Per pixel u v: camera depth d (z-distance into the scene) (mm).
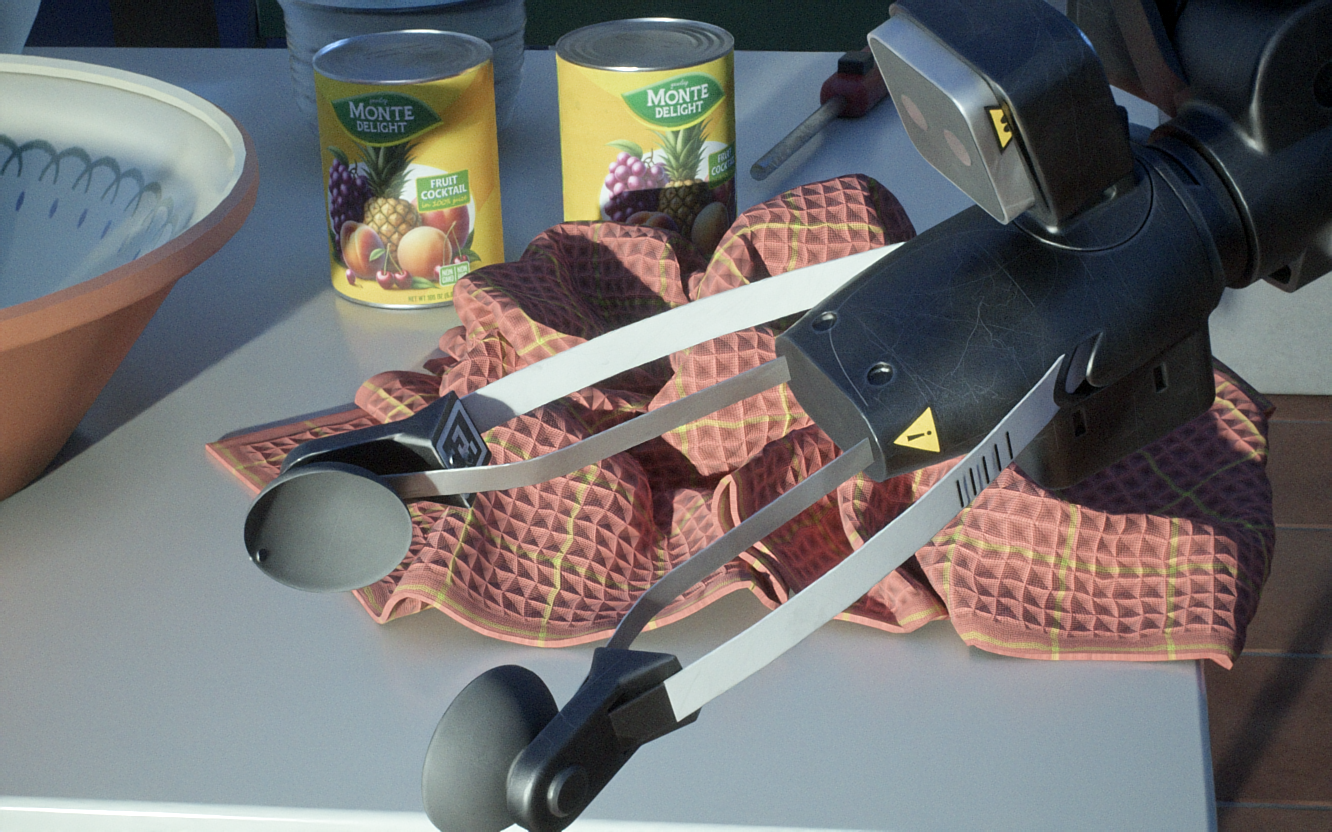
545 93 1519
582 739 620
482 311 1106
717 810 856
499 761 619
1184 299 690
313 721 913
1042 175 643
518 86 1413
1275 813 2200
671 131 1216
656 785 871
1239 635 936
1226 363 2919
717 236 1247
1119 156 651
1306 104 697
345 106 1210
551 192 1373
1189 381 718
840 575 644
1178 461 1035
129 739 906
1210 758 878
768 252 1086
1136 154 700
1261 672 2402
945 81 638
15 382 988
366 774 882
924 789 864
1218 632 933
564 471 699
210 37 2823
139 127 1166
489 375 1081
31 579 1012
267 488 686
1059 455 710
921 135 675
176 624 977
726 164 1241
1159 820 844
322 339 1210
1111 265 683
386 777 880
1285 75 692
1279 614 2495
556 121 1474
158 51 1613
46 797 876
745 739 894
